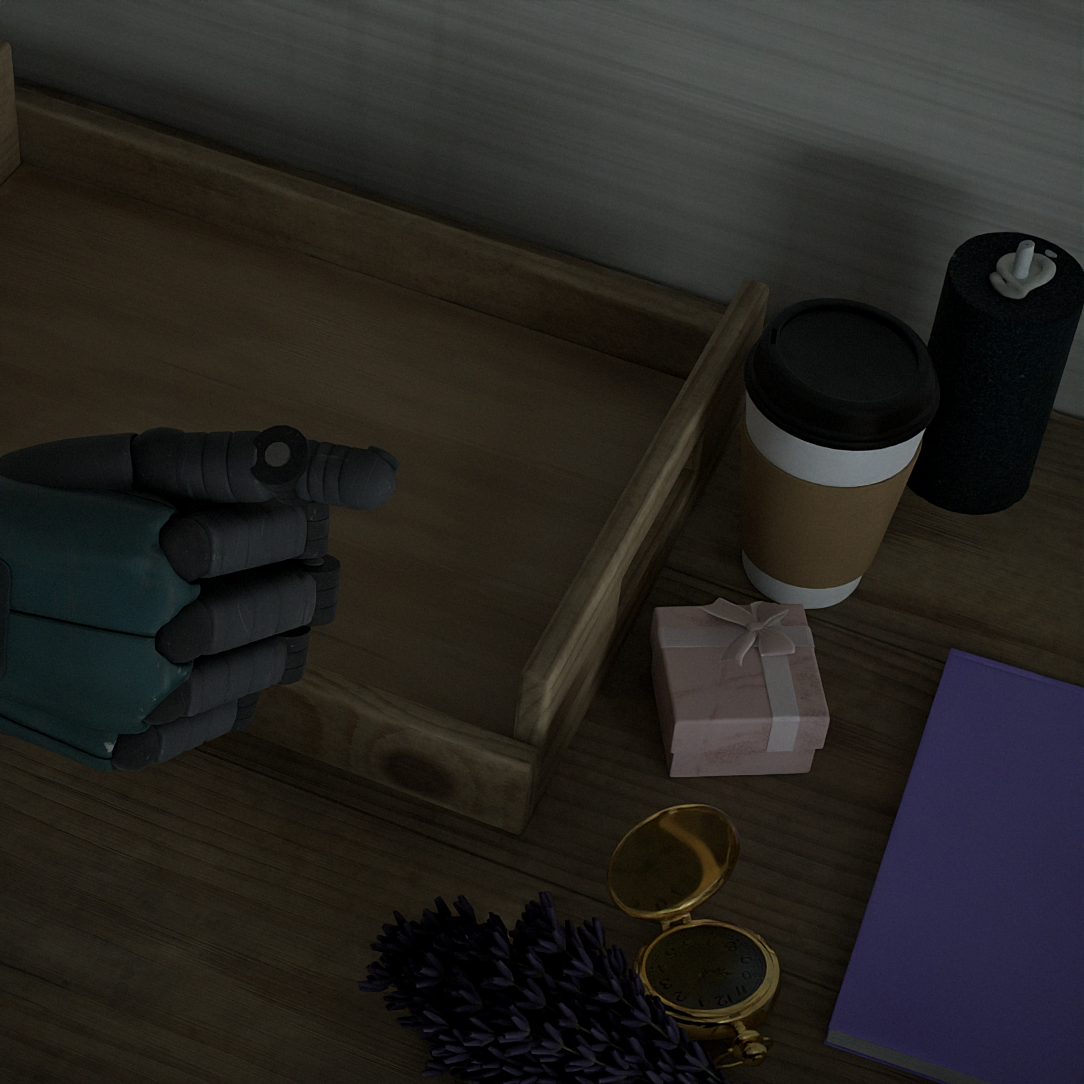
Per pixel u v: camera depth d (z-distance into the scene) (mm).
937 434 939
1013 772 857
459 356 987
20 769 839
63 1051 766
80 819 827
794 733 842
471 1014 735
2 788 833
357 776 848
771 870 834
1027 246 894
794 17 933
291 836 828
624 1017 732
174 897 808
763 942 796
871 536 885
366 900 813
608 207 1027
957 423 929
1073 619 923
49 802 831
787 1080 778
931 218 968
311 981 790
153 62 1071
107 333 981
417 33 1006
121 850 819
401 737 824
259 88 1057
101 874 812
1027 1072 775
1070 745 868
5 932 794
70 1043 768
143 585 646
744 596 919
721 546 936
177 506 669
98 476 660
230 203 1021
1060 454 984
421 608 893
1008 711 876
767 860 836
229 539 658
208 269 1012
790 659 856
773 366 844
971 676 886
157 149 1017
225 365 973
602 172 1016
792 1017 794
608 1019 735
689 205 1010
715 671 849
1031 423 928
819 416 837
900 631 913
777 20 937
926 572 934
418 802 842
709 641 858
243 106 1067
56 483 660
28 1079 758
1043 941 809
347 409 961
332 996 787
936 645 909
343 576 901
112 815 829
